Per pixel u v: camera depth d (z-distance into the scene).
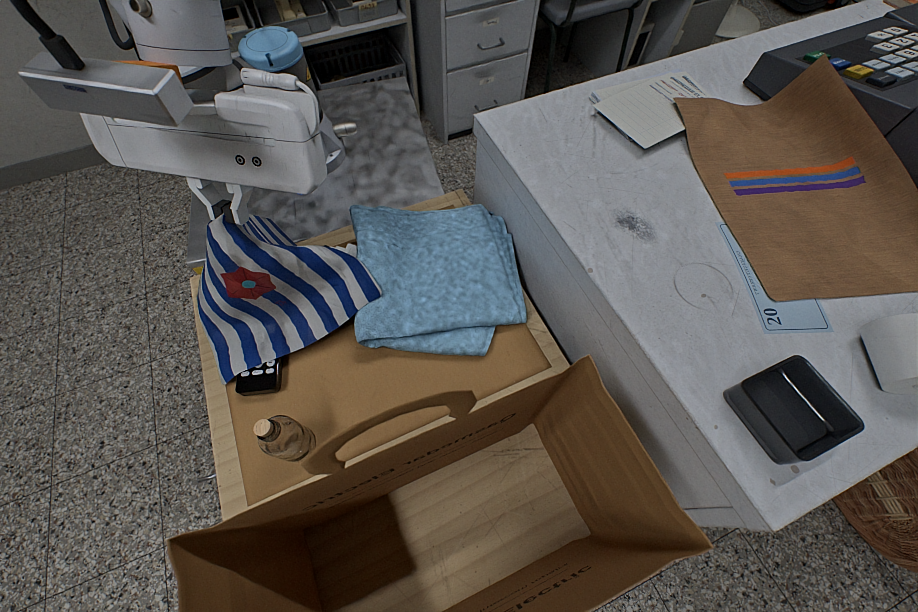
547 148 0.506
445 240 0.546
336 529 0.409
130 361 1.355
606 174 0.483
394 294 0.492
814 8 2.340
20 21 1.365
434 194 0.705
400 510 0.417
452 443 0.319
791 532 1.095
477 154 0.584
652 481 0.240
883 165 0.449
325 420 0.462
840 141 0.477
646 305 0.395
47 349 1.379
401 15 1.543
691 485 0.382
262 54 0.558
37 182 1.767
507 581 0.357
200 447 1.217
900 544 0.983
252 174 0.342
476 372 0.489
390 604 0.379
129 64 0.246
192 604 0.210
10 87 1.493
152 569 1.067
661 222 0.446
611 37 1.920
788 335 0.378
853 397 0.349
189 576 0.216
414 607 0.377
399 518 0.413
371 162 0.746
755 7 2.429
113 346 1.382
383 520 0.413
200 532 0.230
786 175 0.478
